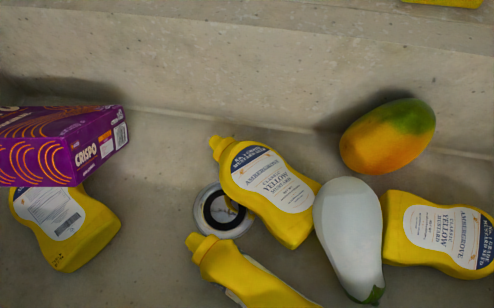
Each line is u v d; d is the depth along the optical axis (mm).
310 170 472
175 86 455
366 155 398
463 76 345
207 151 488
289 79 402
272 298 318
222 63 395
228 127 505
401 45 323
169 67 419
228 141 439
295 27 332
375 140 379
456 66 334
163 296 400
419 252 372
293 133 499
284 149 487
